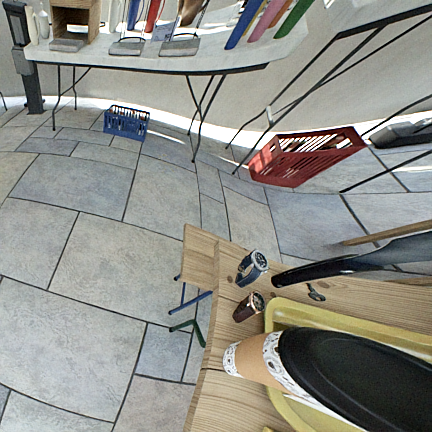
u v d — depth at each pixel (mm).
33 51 1149
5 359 1003
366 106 1595
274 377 192
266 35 979
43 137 1780
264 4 968
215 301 354
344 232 1298
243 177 1601
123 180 1482
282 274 330
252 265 294
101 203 1388
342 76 1499
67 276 1183
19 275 1190
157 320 1072
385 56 1447
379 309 328
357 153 1677
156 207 1375
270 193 1511
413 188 1448
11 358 1006
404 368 165
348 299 336
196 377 930
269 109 1373
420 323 320
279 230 1322
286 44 923
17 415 877
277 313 319
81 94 2027
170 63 1010
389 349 167
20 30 1421
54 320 1087
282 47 928
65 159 1598
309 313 305
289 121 1670
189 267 689
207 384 283
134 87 1779
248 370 226
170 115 2118
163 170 1548
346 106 1596
